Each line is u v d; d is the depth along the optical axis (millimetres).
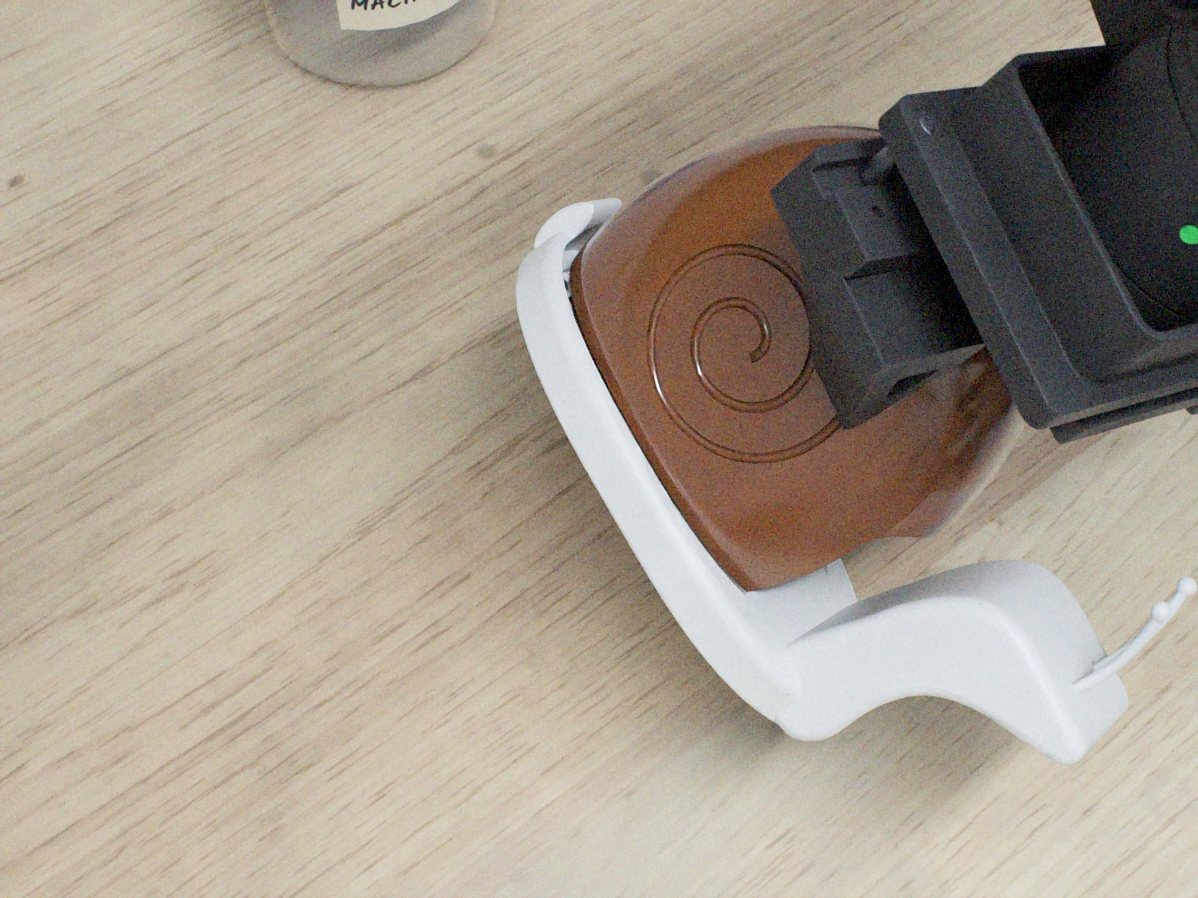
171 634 576
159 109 680
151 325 633
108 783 552
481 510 596
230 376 622
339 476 603
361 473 603
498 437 609
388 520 595
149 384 621
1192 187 380
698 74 685
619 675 567
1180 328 384
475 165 665
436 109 678
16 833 545
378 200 658
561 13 700
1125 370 390
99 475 604
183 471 604
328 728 560
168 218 655
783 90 681
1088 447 605
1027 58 395
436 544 590
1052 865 536
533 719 561
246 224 653
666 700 563
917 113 400
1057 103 425
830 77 683
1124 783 548
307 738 558
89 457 607
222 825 545
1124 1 406
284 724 561
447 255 646
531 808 547
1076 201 384
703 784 550
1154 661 567
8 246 650
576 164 665
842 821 544
